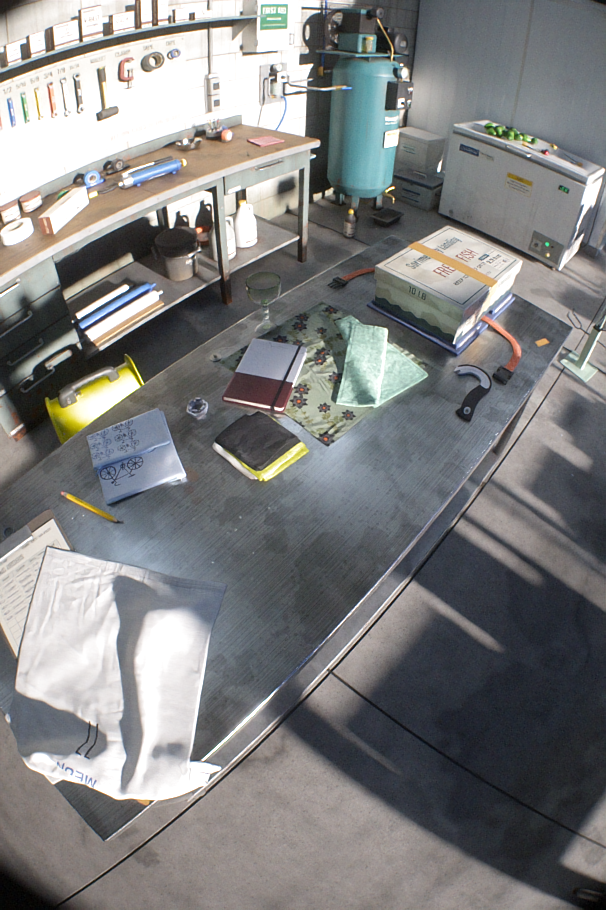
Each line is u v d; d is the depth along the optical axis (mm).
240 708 693
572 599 1712
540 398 2398
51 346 1916
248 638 771
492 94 3140
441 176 3846
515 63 2784
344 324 1257
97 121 1903
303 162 2470
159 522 898
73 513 894
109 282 2571
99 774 564
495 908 936
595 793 1193
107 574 819
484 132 2916
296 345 1220
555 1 2104
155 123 2187
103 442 991
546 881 981
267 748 1359
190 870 1038
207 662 739
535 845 1092
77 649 717
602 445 2221
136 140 2187
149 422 1029
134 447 987
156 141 2273
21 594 768
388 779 1300
